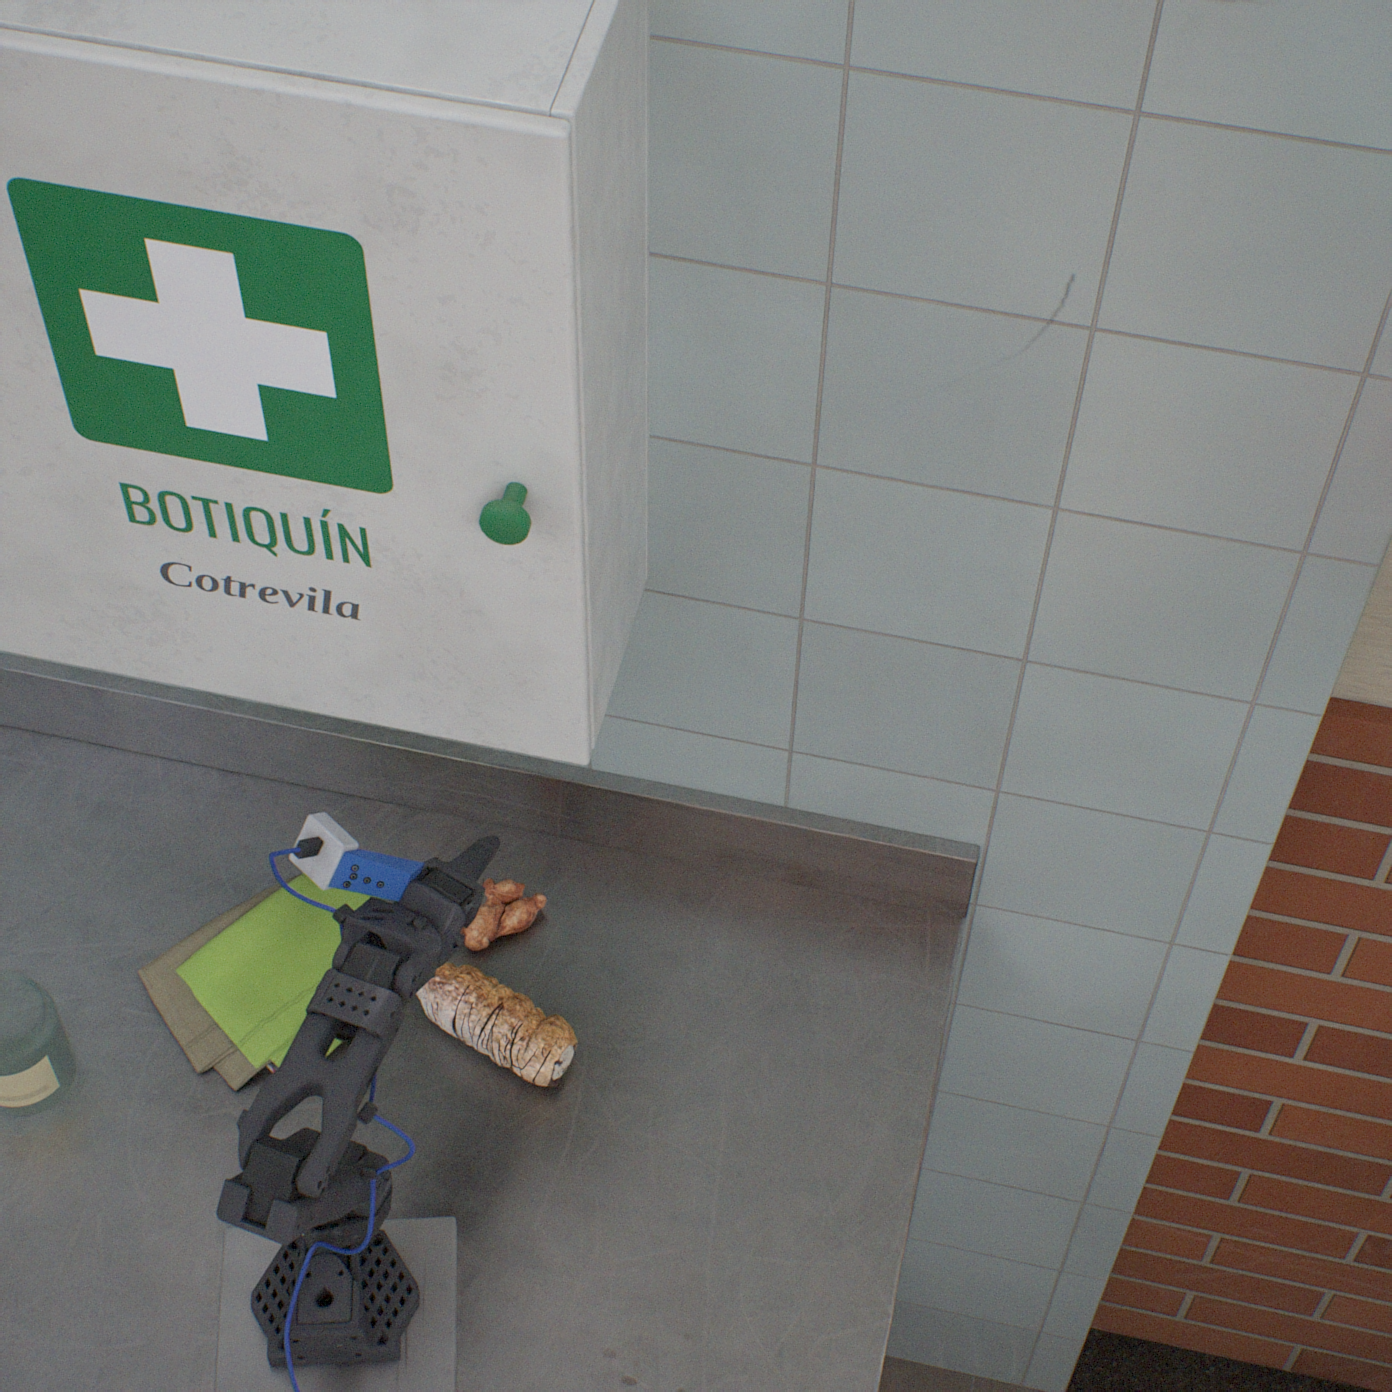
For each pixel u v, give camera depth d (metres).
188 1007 1.743
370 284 1.198
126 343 1.275
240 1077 1.715
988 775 1.683
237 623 1.457
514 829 1.852
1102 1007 1.891
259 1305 1.586
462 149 1.113
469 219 1.147
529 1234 1.655
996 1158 2.132
